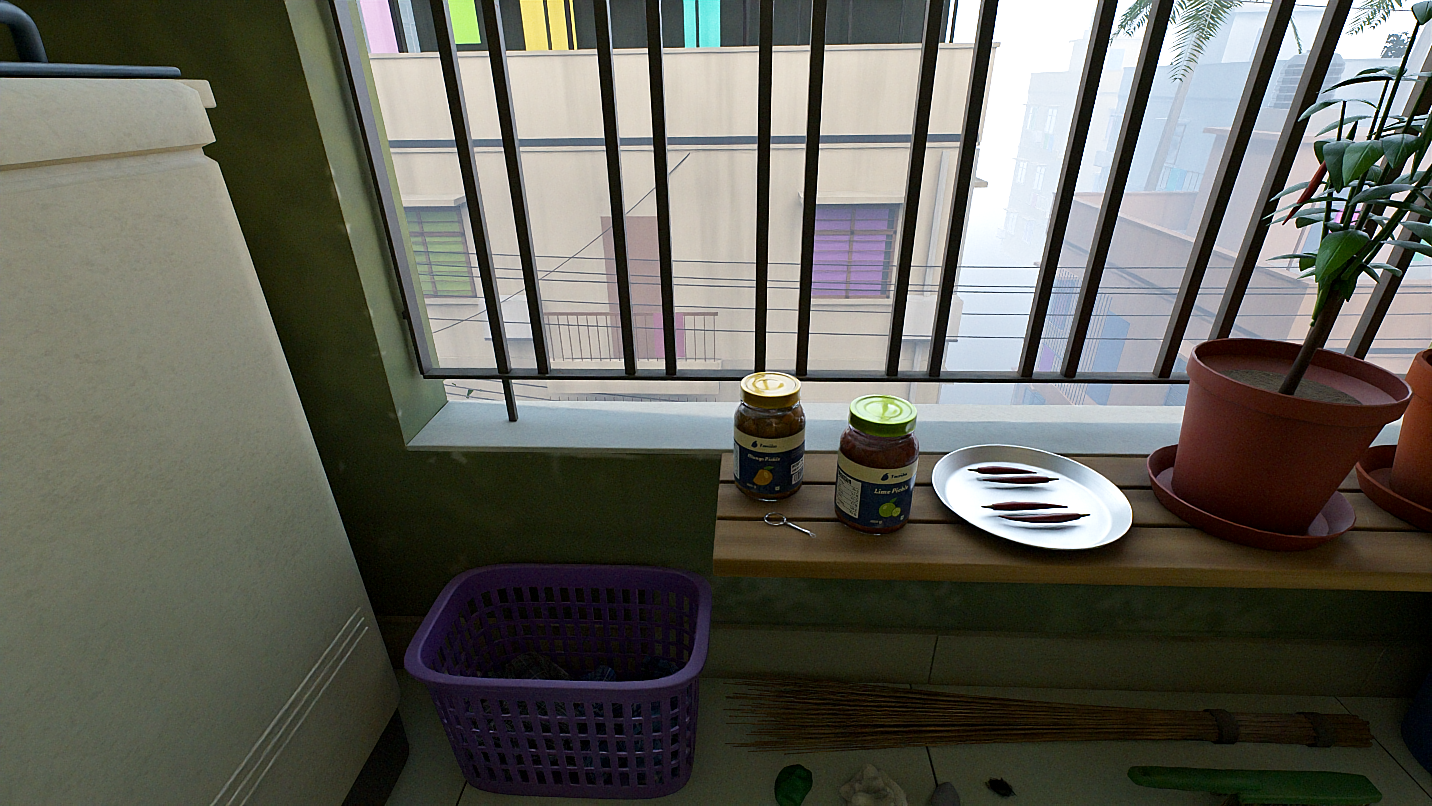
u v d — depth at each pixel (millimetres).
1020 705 877
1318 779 747
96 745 421
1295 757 835
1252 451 583
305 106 632
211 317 508
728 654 934
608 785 782
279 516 584
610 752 748
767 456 657
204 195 501
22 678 378
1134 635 893
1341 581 582
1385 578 578
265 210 681
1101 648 894
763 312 772
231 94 631
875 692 890
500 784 791
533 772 774
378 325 746
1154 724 843
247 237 695
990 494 691
